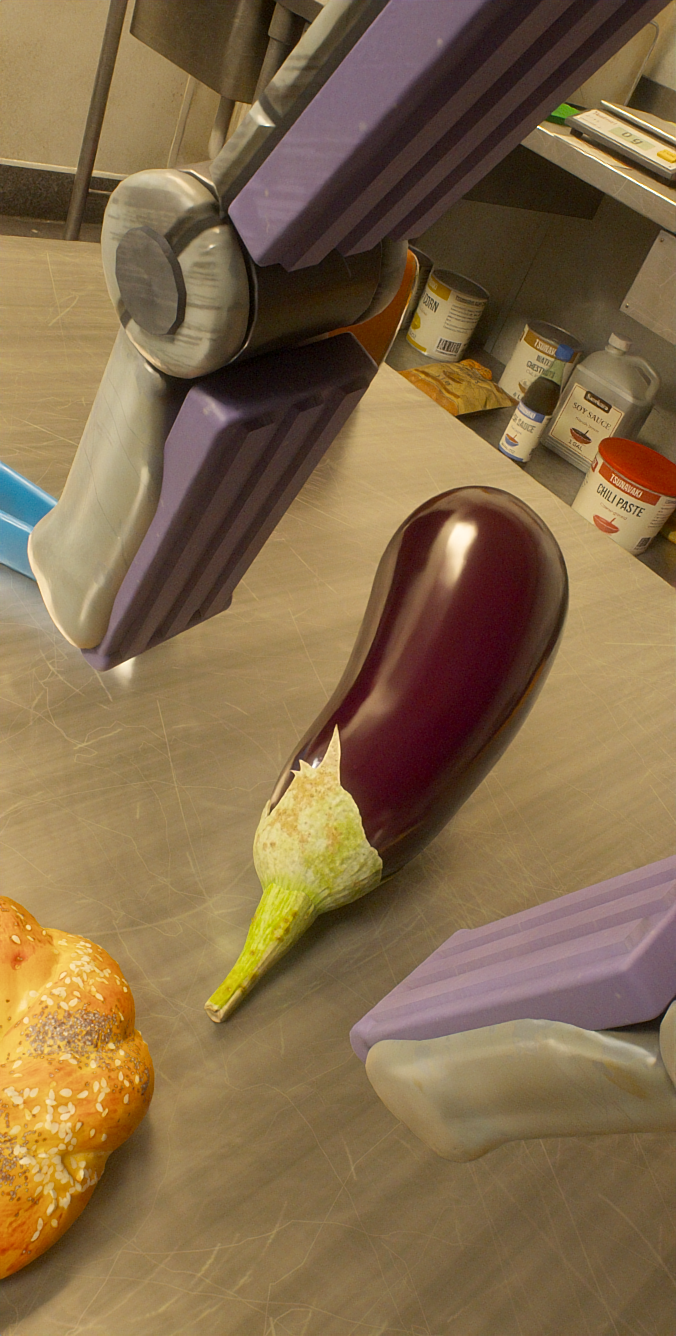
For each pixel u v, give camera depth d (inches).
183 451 2.72
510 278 110.60
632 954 2.40
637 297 69.77
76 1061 9.73
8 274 25.53
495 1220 11.18
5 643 15.39
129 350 2.71
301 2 84.08
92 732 14.63
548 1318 10.58
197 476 2.73
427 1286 10.39
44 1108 9.35
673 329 68.49
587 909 2.88
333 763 12.88
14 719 14.29
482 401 94.46
